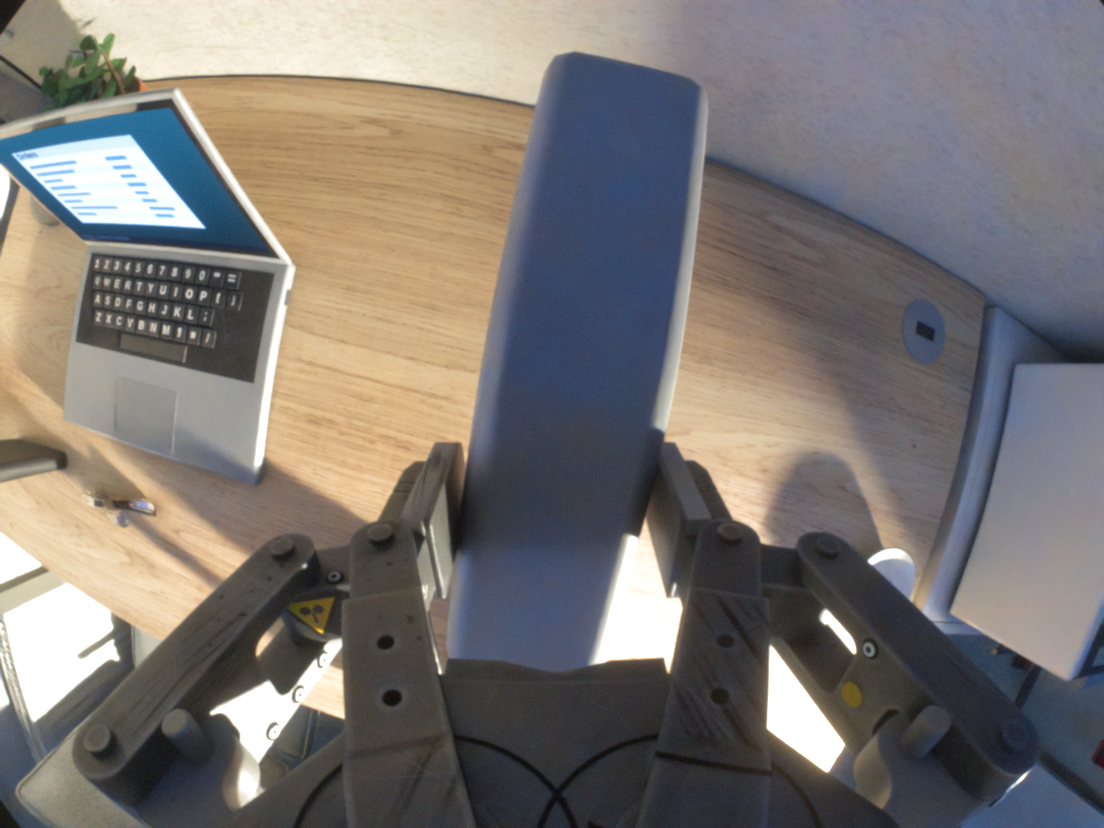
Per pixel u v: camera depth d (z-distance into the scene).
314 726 0.752
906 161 0.316
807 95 0.292
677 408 0.452
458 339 0.436
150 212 0.318
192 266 0.396
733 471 0.460
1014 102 0.187
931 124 0.257
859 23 0.200
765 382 0.456
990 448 0.493
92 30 0.251
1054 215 0.263
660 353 0.105
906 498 0.477
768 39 0.249
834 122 0.311
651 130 0.105
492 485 0.108
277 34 0.324
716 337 0.449
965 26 0.157
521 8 0.280
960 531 0.498
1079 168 0.196
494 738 0.050
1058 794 0.826
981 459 0.493
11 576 0.497
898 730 0.051
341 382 0.432
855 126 0.304
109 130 0.210
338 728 1.212
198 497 0.431
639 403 0.106
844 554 0.078
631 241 0.104
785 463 0.463
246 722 0.058
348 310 0.427
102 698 0.666
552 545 0.112
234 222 0.334
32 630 0.481
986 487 0.497
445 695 0.056
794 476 0.465
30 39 0.219
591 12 0.272
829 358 0.458
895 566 0.470
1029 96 0.173
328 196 0.417
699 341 0.449
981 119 0.221
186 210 0.316
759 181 0.440
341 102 0.409
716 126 0.380
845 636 0.486
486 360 0.107
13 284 0.387
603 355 0.105
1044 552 0.371
